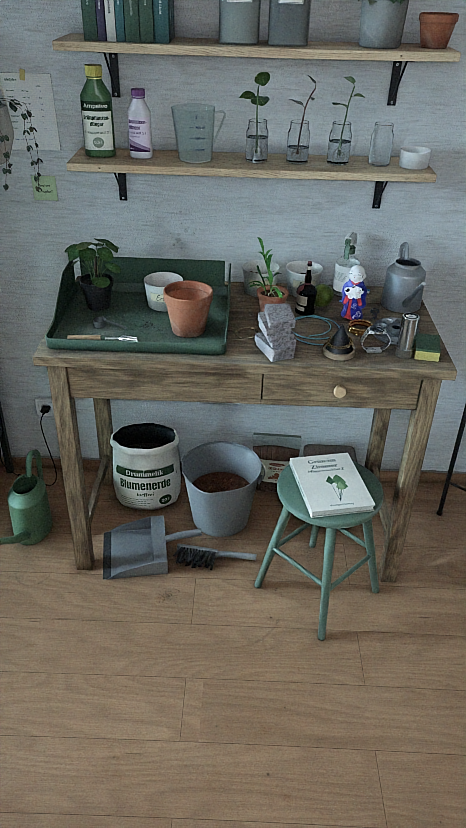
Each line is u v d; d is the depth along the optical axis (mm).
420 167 1948
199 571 2342
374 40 1772
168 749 1820
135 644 2090
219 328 1986
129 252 2274
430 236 2213
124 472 2484
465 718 1917
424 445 1993
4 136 1794
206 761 1796
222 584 2296
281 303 2006
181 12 1886
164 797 1719
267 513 2594
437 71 1948
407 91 1978
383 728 1884
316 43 1865
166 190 2155
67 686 1968
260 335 1878
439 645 2115
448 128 2030
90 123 1931
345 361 1848
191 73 1968
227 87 1985
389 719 1907
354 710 1926
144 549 2419
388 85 1971
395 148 2065
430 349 1844
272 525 2540
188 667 2027
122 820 1673
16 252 2287
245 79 1972
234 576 2327
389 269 2091
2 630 2124
